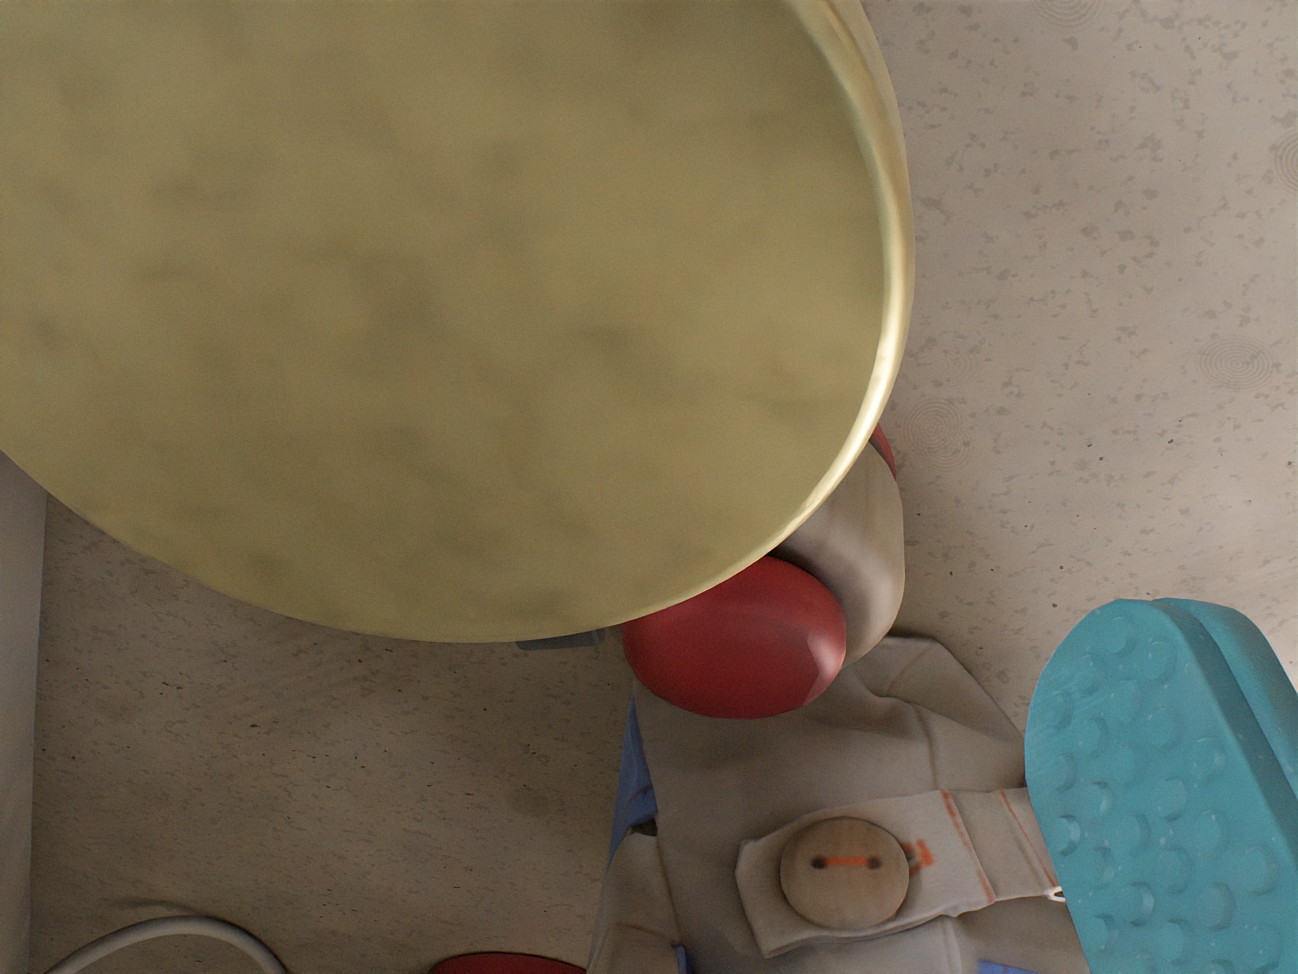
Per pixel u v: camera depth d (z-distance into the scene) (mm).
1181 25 187
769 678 227
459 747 353
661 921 253
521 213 95
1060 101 199
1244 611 280
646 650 224
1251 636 86
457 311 103
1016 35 192
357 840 401
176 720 362
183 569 131
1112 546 270
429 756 359
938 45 195
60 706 366
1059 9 188
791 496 113
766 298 98
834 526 219
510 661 322
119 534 128
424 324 104
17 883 385
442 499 118
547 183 93
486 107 89
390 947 460
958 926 240
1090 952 85
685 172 91
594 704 331
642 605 126
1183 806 80
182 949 490
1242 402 238
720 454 111
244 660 335
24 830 370
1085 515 264
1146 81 194
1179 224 212
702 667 226
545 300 101
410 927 444
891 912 232
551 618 129
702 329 101
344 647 326
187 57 88
